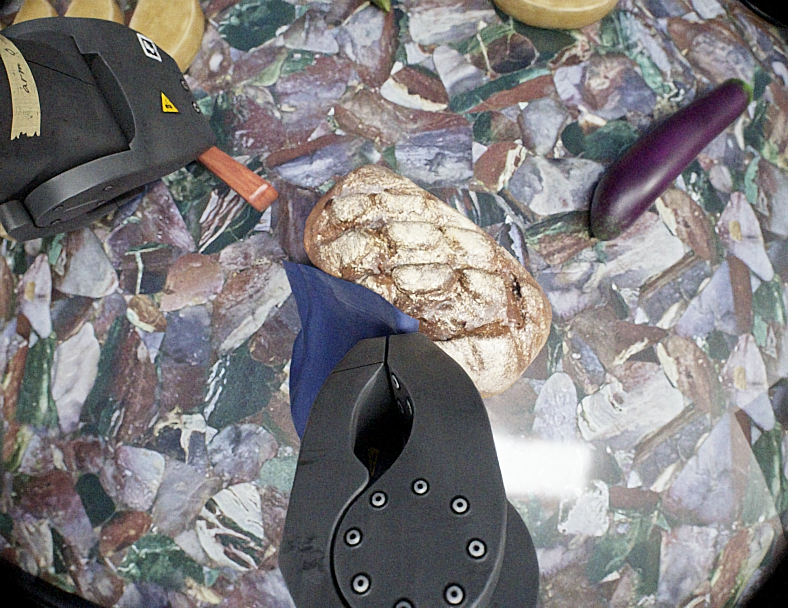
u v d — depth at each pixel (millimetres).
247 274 345
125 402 332
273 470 315
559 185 341
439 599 90
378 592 94
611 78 356
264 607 295
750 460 289
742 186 330
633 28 365
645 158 294
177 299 345
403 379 155
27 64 124
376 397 165
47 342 347
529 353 237
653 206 332
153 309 345
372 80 371
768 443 290
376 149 358
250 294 342
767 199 326
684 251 324
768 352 303
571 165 343
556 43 366
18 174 132
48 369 342
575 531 291
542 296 245
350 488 119
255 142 367
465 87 363
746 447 292
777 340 304
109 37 182
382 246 242
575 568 286
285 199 355
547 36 368
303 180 357
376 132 361
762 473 286
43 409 336
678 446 297
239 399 326
